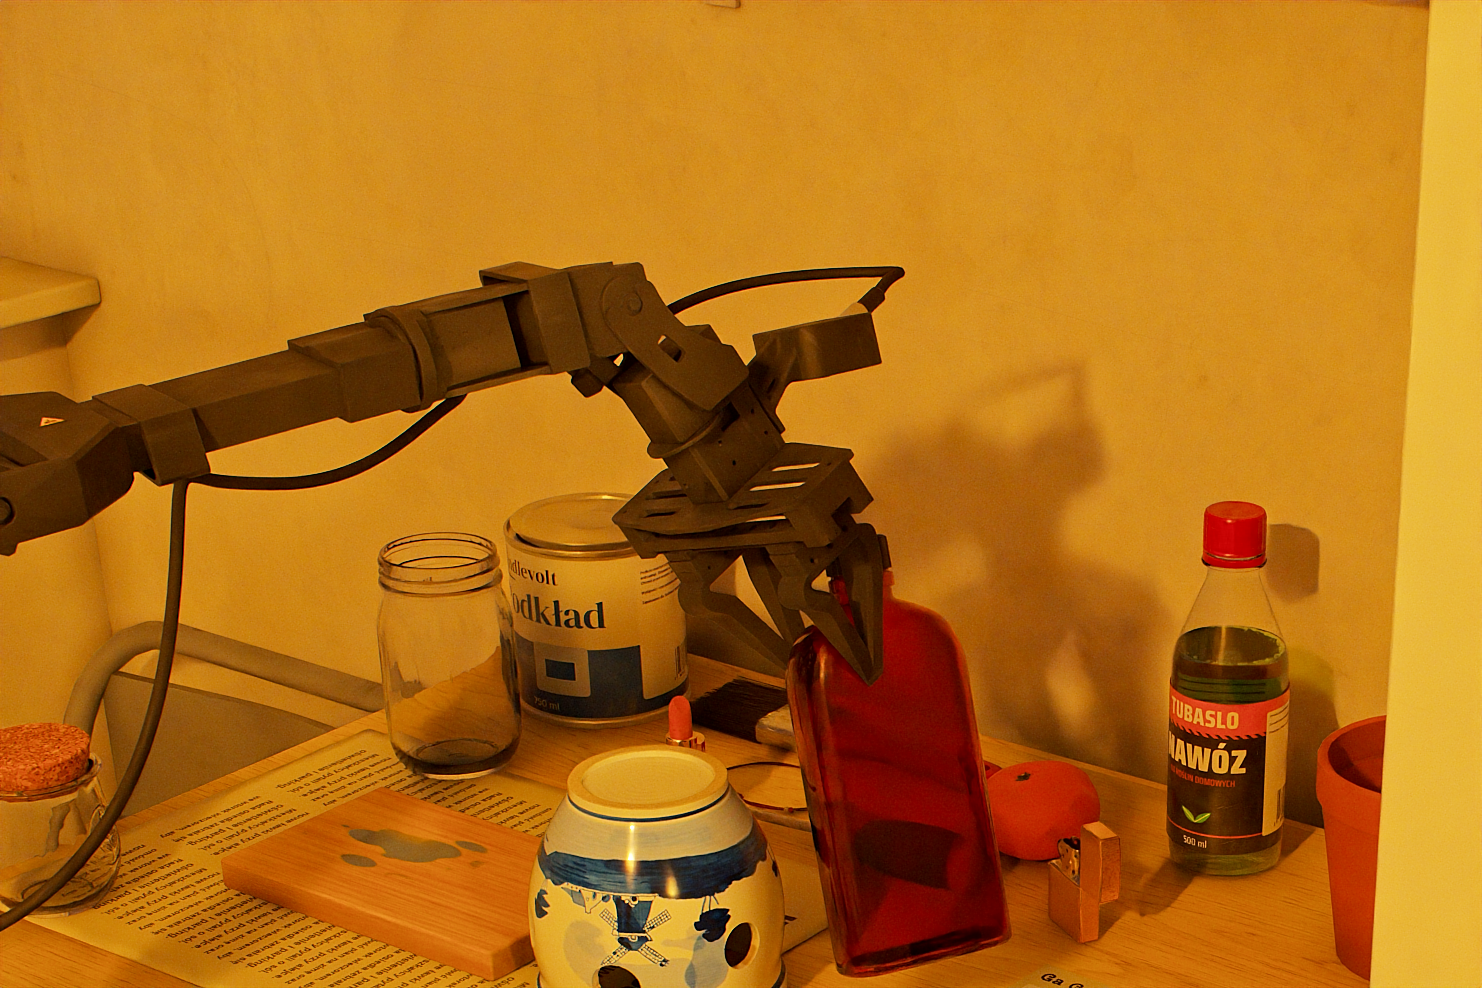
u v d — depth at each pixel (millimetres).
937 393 1768
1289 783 1743
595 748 1790
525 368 1284
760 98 1751
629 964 1426
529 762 1768
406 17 1875
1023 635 1806
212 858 1635
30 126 2106
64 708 2269
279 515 2129
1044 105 1648
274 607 2173
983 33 1651
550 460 1962
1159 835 1701
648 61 1785
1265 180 1592
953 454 1780
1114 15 1602
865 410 1802
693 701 1824
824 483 1312
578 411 1931
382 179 1942
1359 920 1529
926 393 1772
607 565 1770
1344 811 1497
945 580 1822
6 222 2162
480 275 1305
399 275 1969
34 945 1539
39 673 2240
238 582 2183
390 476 2051
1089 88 1628
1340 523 1653
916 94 1691
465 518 2028
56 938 1547
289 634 2176
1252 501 1679
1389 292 1579
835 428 1821
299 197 1990
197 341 2102
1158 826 1712
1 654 2205
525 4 1819
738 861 1440
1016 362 1728
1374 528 1643
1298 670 1708
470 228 1918
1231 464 1676
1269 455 1660
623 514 1403
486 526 2020
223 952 1535
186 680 2263
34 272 2137
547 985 1468
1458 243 728
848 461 1320
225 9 1957
